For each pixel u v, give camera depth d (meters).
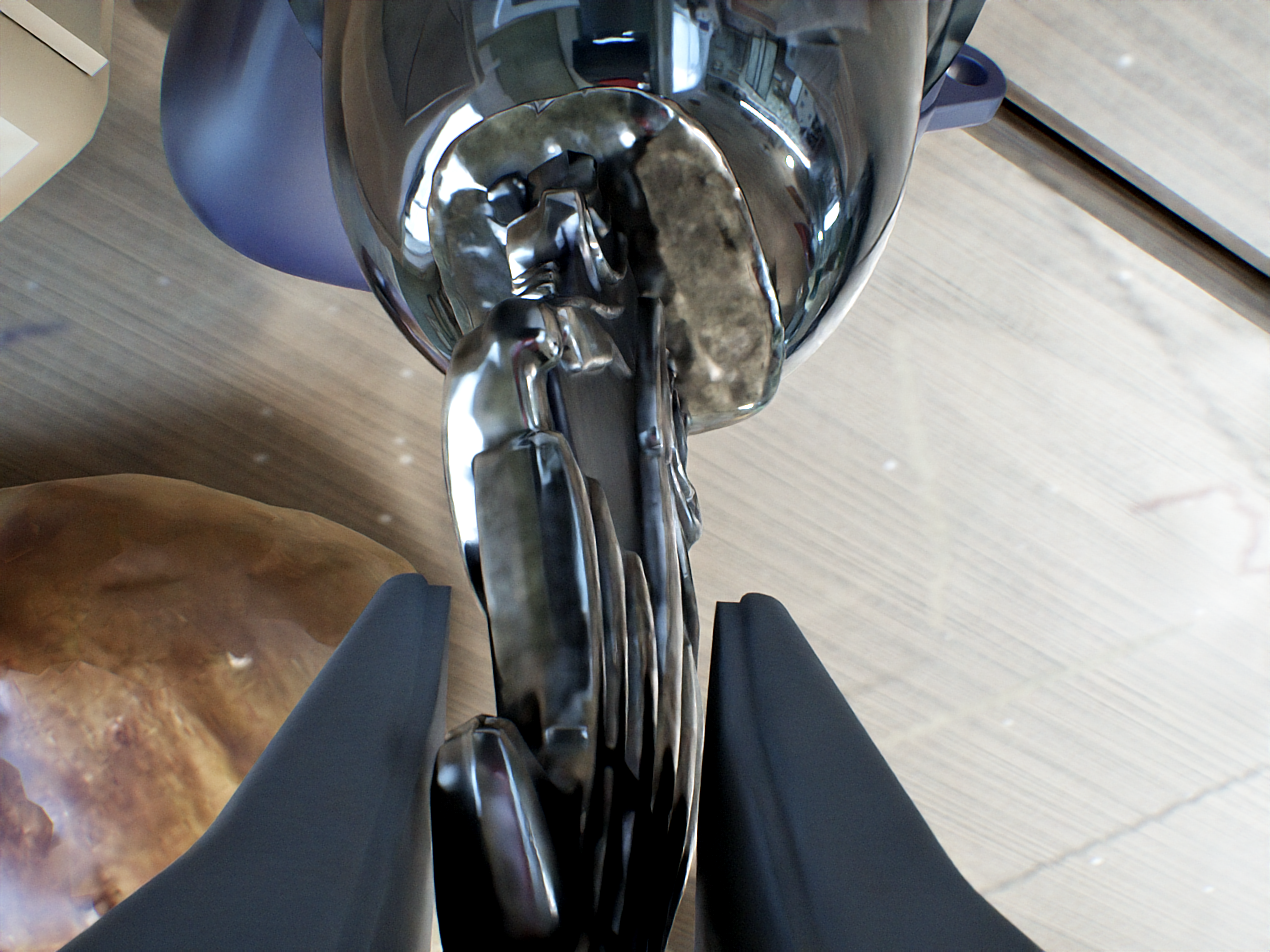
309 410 0.282
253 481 0.288
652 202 0.145
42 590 0.247
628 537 0.131
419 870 0.109
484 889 0.102
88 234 0.264
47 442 0.282
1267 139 0.269
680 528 0.142
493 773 0.103
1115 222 0.275
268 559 0.253
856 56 0.153
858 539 0.303
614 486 0.131
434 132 0.148
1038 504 0.301
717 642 0.122
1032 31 0.258
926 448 0.294
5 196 0.154
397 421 0.284
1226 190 0.273
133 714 0.243
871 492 0.298
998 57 0.259
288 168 0.229
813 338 0.156
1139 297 0.282
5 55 0.148
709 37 0.147
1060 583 0.311
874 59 0.155
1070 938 0.358
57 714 0.243
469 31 0.148
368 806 0.100
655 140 0.143
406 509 0.293
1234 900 0.356
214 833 0.097
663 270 0.147
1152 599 0.314
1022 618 0.314
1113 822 0.342
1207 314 0.284
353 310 0.273
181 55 0.229
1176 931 0.359
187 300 0.271
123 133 0.256
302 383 0.279
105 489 0.258
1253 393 0.293
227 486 0.288
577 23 0.146
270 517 0.260
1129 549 0.308
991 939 0.094
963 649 0.317
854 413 0.289
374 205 0.153
